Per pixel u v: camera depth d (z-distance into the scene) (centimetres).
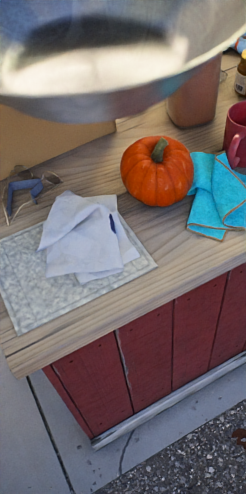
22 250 74.7
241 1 39.7
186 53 45.0
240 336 130.9
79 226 73.7
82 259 70.7
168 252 72.6
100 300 67.9
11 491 134.7
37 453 140.6
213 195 77.0
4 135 80.7
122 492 132.8
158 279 69.5
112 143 91.0
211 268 70.1
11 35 48.5
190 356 121.1
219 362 140.8
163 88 34.2
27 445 142.3
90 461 138.0
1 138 80.8
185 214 77.5
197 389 144.5
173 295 70.1
